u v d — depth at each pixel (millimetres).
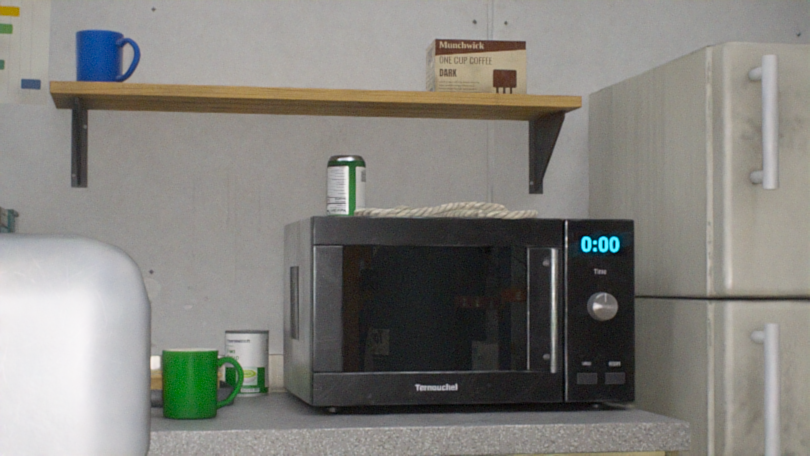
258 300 2465
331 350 2008
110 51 2296
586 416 2003
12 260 394
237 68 2471
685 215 2107
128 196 2428
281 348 2470
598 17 2603
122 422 398
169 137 2445
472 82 2394
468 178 2545
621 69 2608
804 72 1996
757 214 1975
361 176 2335
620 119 2389
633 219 2324
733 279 1965
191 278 2444
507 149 2561
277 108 2394
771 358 1908
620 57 2609
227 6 2472
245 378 2336
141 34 2441
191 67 2456
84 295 395
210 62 2463
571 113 2587
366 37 2518
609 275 2091
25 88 2400
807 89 1996
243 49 2474
